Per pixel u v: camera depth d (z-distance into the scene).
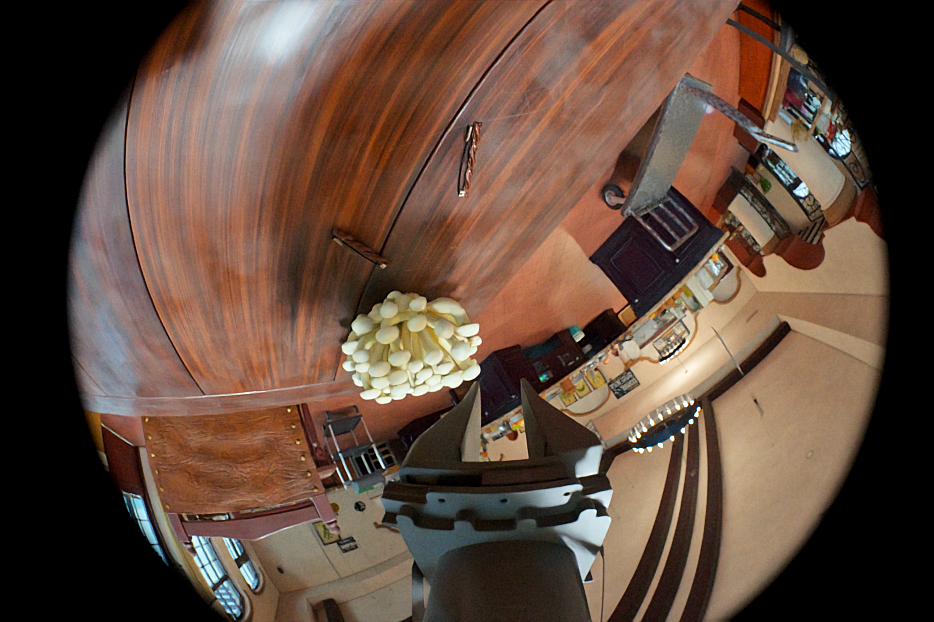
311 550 3.309
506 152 0.157
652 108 0.172
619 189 1.551
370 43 0.066
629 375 7.035
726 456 2.250
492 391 3.718
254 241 0.107
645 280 2.270
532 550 0.053
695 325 7.824
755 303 5.337
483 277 0.277
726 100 1.327
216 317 0.119
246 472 0.296
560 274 2.609
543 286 2.622
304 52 0.053
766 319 3.836
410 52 0.078
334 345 0.230
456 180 0.158
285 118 0.073
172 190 0.051
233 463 0.285
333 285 0.171
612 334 6.726
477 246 0.228
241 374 0.175
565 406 12.018
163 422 0.184
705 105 0.868
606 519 0.056
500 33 0.084
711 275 1.959
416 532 0.060
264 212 0.100
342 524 4.472
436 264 0.218
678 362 8.278
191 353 0.117
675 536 1.484
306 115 0.078
